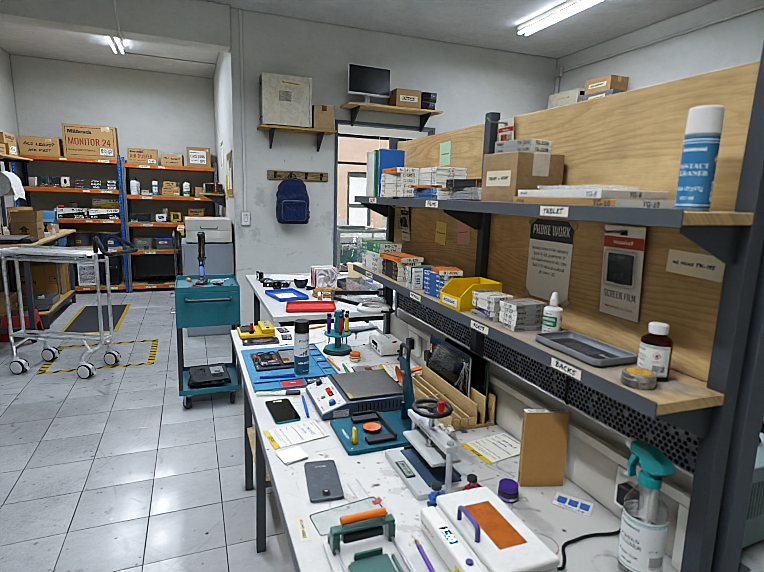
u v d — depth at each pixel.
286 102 4.395
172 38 4.149
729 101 0.784
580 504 1.053
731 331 0.769
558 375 1.224
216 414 3.166
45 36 5.423
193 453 2.696
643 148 0.929
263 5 4.239
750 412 0.811
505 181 1.082
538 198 0.965
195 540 2.038
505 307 1.127
